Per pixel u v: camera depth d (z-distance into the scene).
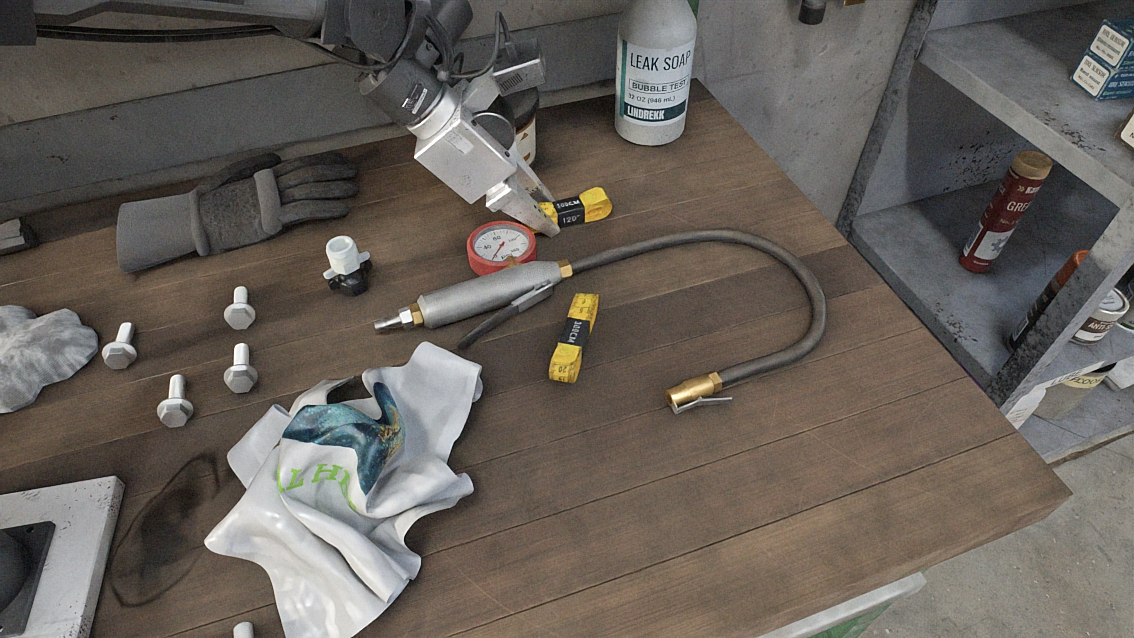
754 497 0.501
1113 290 1.061
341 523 0.436
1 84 0.689
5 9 0.311
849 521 0.487
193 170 0.828
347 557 0.434
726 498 0.501
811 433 0.537
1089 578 1.320
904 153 1.235
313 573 0.447
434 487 0.445
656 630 0.440
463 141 0.587
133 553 0.479
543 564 0.471
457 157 0.599
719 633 0.437
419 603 0.454
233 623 0.446
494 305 0.618
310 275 0.668
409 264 0.676
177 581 0.465
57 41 0.679
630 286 0.650
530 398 0.565
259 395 0.572
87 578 0.451
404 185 0.763
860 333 0.605
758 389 0.567
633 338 0.606
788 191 0.743
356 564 0.429
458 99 0.594
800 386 0.568
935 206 1.335
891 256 1.241
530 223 0.669
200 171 0.832
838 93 1.089
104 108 0.724
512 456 0.529
